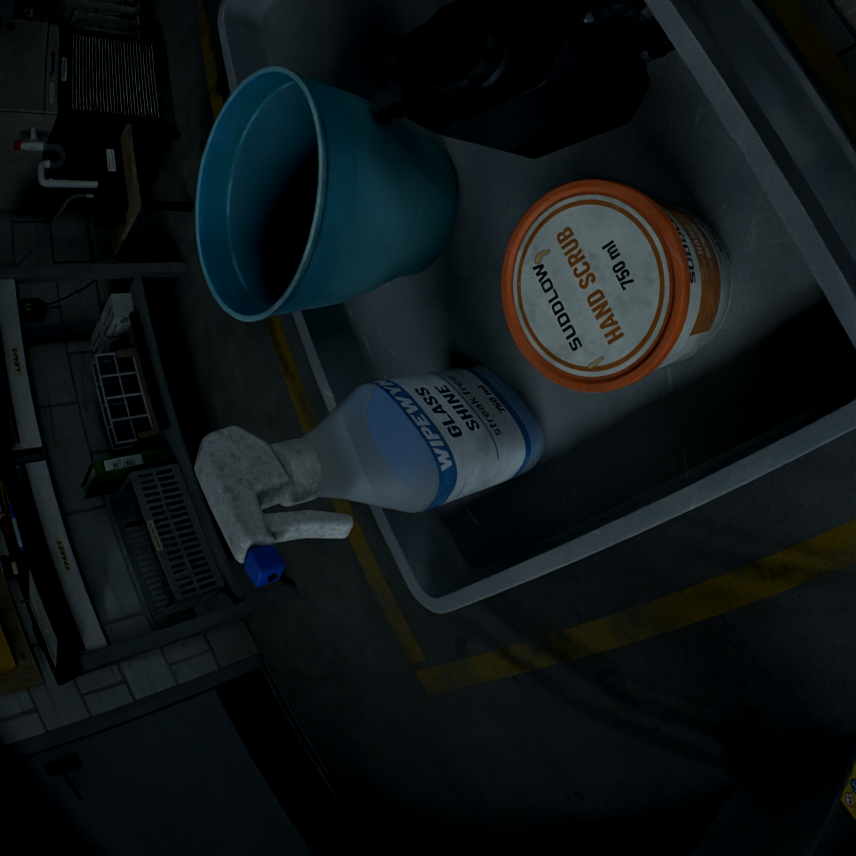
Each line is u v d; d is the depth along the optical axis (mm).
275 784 1870
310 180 565
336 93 447
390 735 1845
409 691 1773
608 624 1459
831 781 1119
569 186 409
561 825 1579
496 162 548
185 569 1868
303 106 506
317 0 647
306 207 568
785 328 457
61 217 2147
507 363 553
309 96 407
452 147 567
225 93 2016
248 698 2003
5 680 1182
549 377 422
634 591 1425
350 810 2041
